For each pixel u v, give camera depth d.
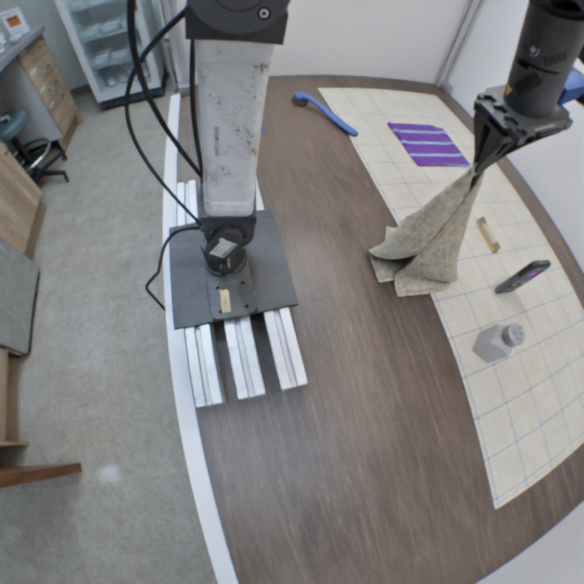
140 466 1.033
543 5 0.122
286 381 0.395
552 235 0.640
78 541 0.841
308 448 0.396
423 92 0.877
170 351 0.438
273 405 0.418
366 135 0.699
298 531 0.344
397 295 0.509
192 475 0.366
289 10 0.612
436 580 0.315
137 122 1.930
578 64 0.424
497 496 0.373
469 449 0.407
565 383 0.465
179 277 0.437
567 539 0.297
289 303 0.435
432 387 0.447
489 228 0.576
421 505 0.368
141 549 0.881
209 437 0.389
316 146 0.659
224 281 0.430
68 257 1.393
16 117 1.110
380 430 0.414
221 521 0.341
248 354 0.405
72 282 1.335
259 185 0.588
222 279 0.431
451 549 0.337
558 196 0.627
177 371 0.426
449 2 0.612
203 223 0.309
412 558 0.332
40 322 1.224
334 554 0.332
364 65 0.832
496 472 0.390
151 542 0.902
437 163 0.673
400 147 0.694
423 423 0.422
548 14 0.118
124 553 0.860
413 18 0.670
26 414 1.029
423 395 0.441
